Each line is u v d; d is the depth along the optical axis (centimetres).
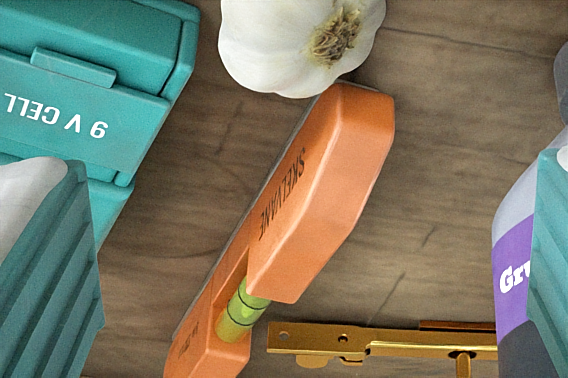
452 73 30.2
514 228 26.3
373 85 30.9
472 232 37.9
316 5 23.4
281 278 33.0
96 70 26.4
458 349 43.7
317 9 23.5
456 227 37.6
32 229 10.4
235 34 23.9
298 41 24.0
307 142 30.7
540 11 27.7
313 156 29.7
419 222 37.5
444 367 48.6
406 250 39.2
